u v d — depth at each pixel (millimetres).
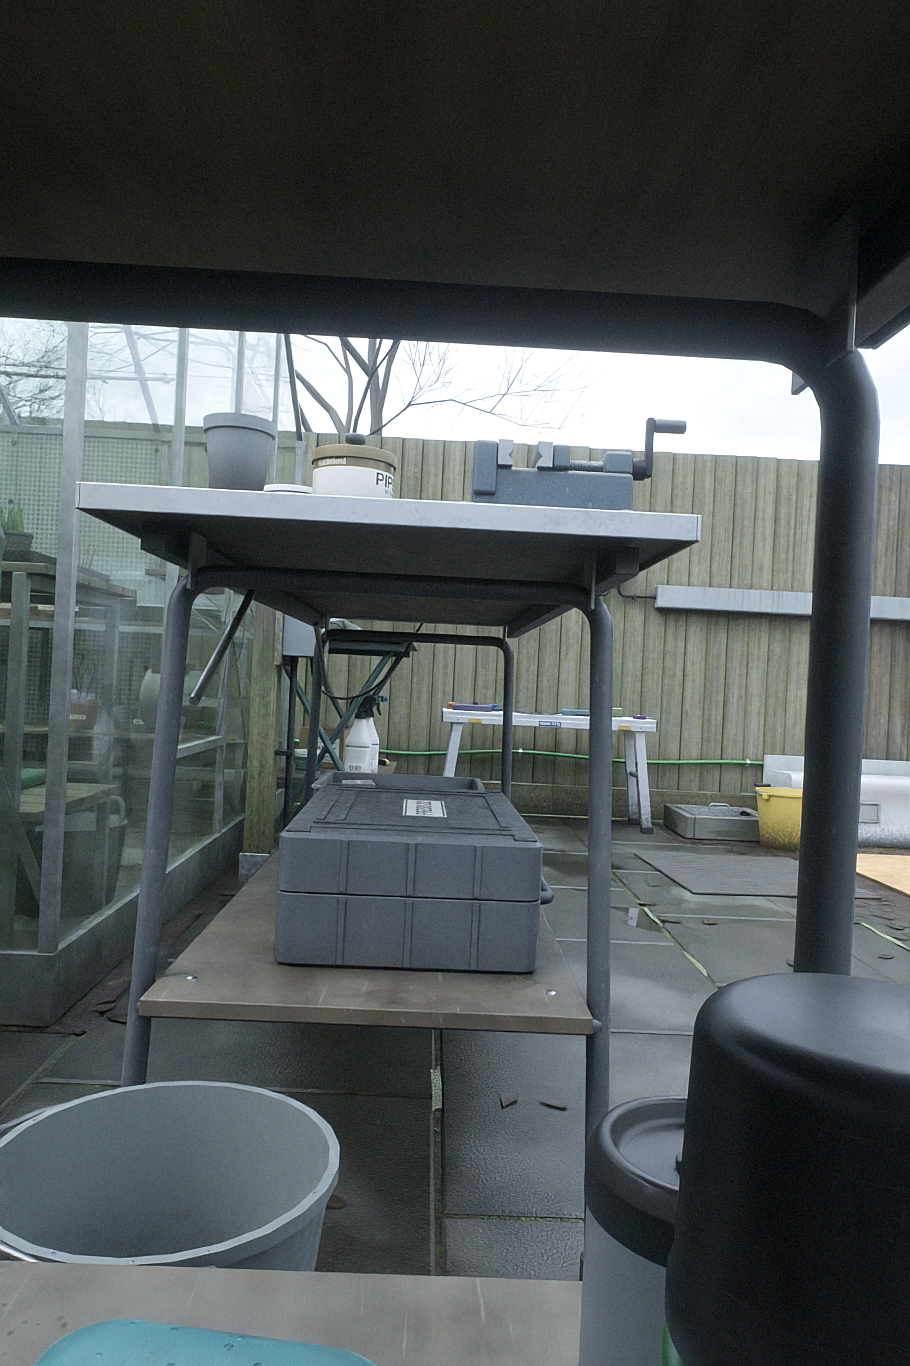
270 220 443
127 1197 819
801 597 4483
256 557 1261
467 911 1046
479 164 387
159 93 349
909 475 4567
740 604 4477
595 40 309
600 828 998
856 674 416
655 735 4539
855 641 414
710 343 408
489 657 4522
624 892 2892
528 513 895
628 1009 1832
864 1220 153
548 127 359
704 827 4019
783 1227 161
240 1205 828
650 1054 1611
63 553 1602
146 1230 823
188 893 2503
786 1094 162
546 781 4529
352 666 4513
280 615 2593
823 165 375
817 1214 157
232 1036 1598
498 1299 495
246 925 1201
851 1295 154
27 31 319
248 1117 836
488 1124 1327
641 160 378
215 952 1079
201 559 1027
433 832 1088
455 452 4518
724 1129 173
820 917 424
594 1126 978
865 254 405
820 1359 155
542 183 399
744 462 4550
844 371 406
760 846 3920
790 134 355
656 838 3989
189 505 888
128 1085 967
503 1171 1201
